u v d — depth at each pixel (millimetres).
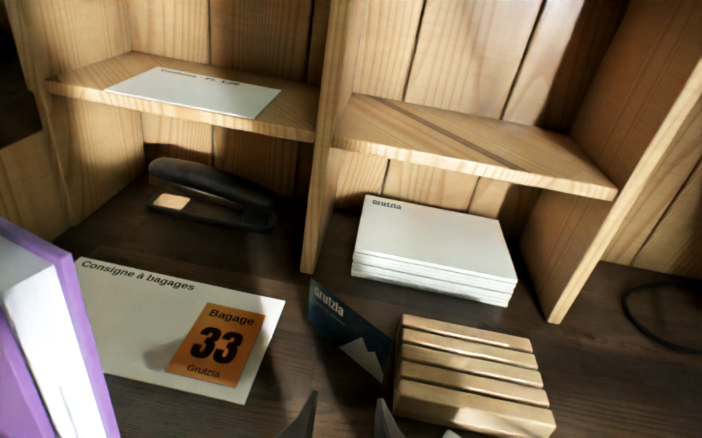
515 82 442
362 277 438
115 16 431
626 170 339
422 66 444
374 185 526
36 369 98
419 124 405
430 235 460
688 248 517
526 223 519
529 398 309
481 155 362
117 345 325
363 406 315
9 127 342
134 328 340
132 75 400
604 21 402
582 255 379
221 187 449
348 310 325
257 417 295
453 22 418
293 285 413
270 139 511
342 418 304
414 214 492
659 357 406
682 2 313
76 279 95
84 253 406
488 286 424
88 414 119
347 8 294
